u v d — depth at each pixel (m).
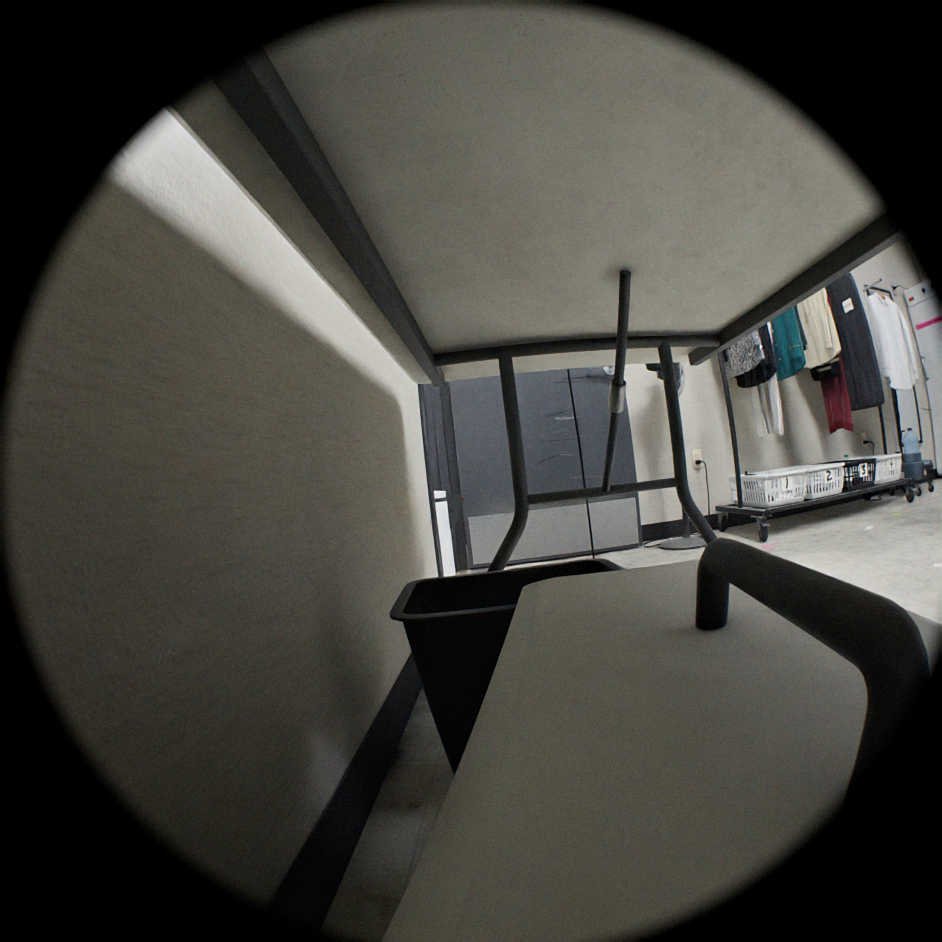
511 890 0.054
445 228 0.393
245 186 0.255
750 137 0.220
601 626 0.207
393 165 0.279
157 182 0.198
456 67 0.178
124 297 0.194
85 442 0.169
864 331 1.855
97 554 0.172
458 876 0.060
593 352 0.923
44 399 0.134
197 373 0.291
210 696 0.250
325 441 0.575
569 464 2.318
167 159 0.200
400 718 0.708
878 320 1.965
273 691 0.342
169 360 0.253
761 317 0.615
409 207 0.346
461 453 2.323
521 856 0.064
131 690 0.172
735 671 0.127
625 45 0.151
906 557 0.979
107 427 0.189
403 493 1.027
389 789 0.525
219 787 0.218
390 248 0.418
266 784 0.278
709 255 0.457
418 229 0.388
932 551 0.913
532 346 0.803
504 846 0.068
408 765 0.595
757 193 0.302
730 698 0.111
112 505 0.191
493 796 0.087
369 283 0.437
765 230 0.372
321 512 0.536
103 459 0.185
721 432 2.484
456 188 0.325
